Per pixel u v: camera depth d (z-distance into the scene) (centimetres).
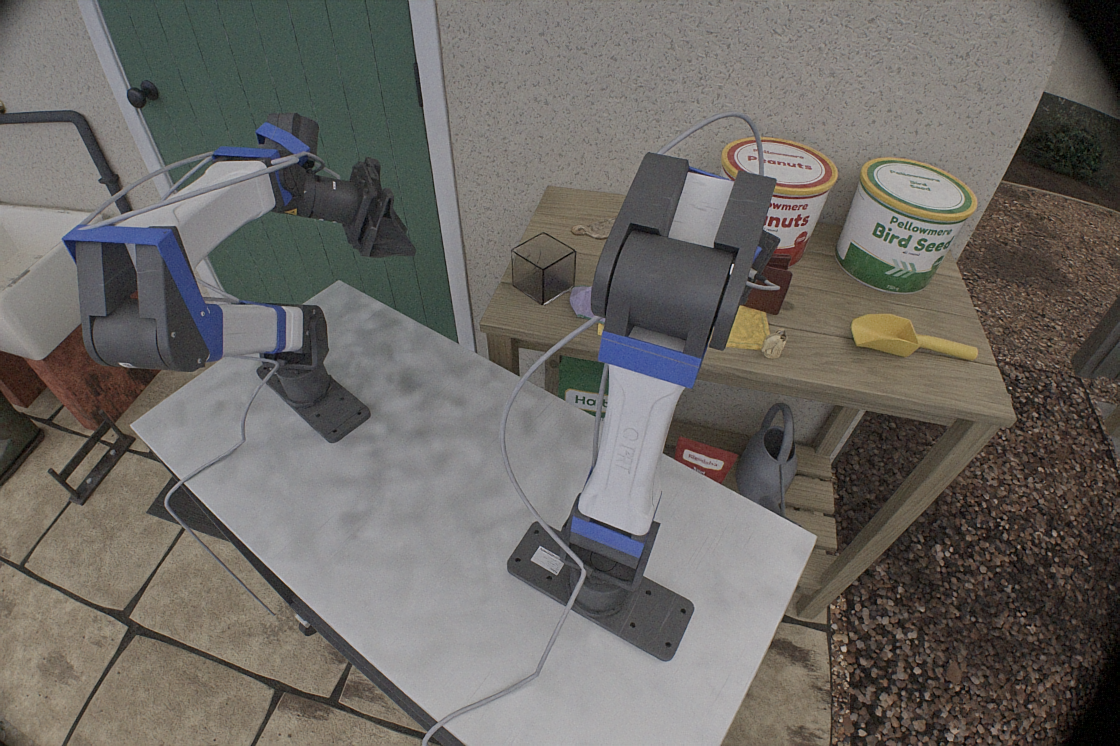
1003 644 131.4
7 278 176.8
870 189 88.8
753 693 128.6
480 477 71.0
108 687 128.5
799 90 96.1
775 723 123.7
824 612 141.1
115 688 128.5
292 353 75.7
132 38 121.7
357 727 125.1
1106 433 176.4
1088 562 144.5
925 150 96.5
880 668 130.8
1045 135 315.9
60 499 166.3
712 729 51.2
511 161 122.0
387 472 71.8
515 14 99.7
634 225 36.5
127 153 148.5
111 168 154.3
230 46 118.4
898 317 85.5
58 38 124.7
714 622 58.3
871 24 84.9
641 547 49.1
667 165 37.7
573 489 69.6
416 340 88.4
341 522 67.0
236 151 60.0
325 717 126.3
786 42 91.0
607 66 102.4
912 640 134.9
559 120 112.5
